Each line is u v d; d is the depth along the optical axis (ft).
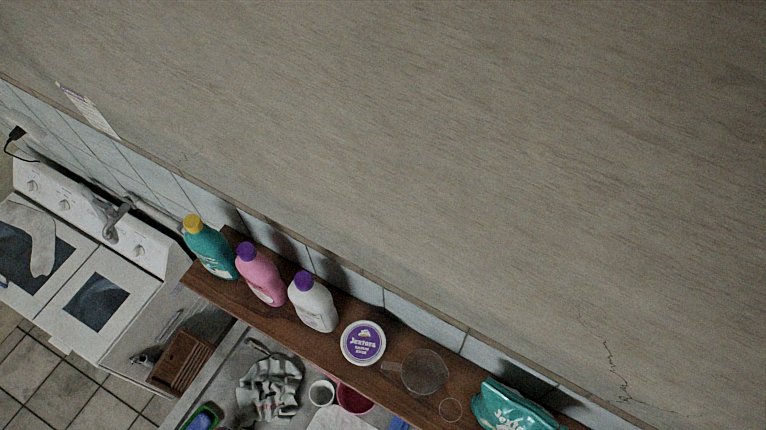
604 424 3.623
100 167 5.593
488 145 1.863
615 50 1.304
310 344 4.176
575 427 3.852
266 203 3.656
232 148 3.170
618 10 1.218
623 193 1.696
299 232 3.785
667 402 2.794
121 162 4.923
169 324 6.762
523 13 1.358
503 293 2.786
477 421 3.887
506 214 2.159
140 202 5.556
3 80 4.797
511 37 1.438
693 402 2.632
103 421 8.128
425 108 1.884
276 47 2.071
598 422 3.656
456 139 1.933
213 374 5.882
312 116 2.355
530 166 1.834
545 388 3.673
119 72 3.151
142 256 6.297
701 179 1.484
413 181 2.344
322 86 2.120
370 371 4.069
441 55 1.632
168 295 6.500
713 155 1.399
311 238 3.750
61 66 3.626
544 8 1.315
